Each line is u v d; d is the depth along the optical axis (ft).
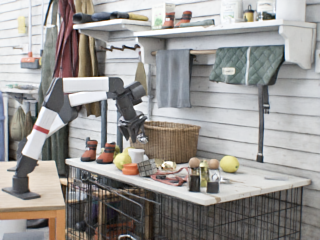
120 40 10.158
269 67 6.750
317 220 6.763
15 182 6.272
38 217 5.835
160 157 7.734
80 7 10.688
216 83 8.118
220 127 8.095
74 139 11.771
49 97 6.251
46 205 5.856
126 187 9.230
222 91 8.005
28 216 5.808
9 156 14.736
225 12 7.434
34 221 11.322
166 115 9.104
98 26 9.363
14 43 14.135
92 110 10.916
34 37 13.175
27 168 6.250
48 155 11.941
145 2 9.461
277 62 6.634
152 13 8.777
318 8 6.628
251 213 7.661
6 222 9.908
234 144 7.878
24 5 13.534
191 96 8.595
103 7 10.581
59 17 11.749
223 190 6.030
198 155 8.515
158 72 8.602
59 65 11.088
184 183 6.379
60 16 11.709
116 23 8.778
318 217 6.754
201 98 8.405
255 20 7.443
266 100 6.966
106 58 10.564
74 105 7.745
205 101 8.328
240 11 7.351
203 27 7.274
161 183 6.355
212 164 5.833
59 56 11.082
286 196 7.133
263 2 6.796
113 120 10.442
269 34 7.157
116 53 10.134
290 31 6.325
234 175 6.947
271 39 7.134
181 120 8.828
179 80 8.209
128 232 6.266
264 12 6.852
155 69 9.316
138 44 8.643
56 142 11.786
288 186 6.482
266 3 6.778
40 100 11.940
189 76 8.152
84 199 10.645
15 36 14.054
